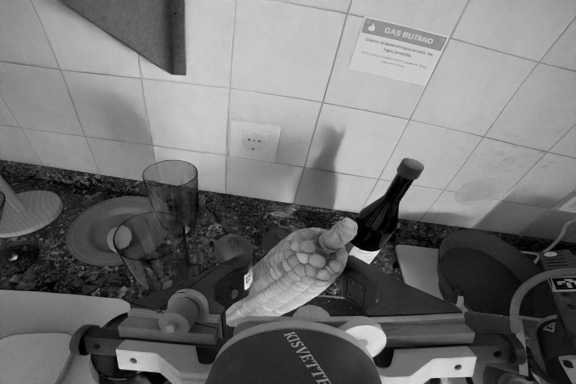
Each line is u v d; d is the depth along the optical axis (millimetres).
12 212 462
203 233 528
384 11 319
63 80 407
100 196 557
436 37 333
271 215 600
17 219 452
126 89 417
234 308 213
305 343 68
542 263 225
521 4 298
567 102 382
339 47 358
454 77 373
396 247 572
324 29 341
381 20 325
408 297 119
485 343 93
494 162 478
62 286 383
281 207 579
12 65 390
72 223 463
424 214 595
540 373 198
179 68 385
